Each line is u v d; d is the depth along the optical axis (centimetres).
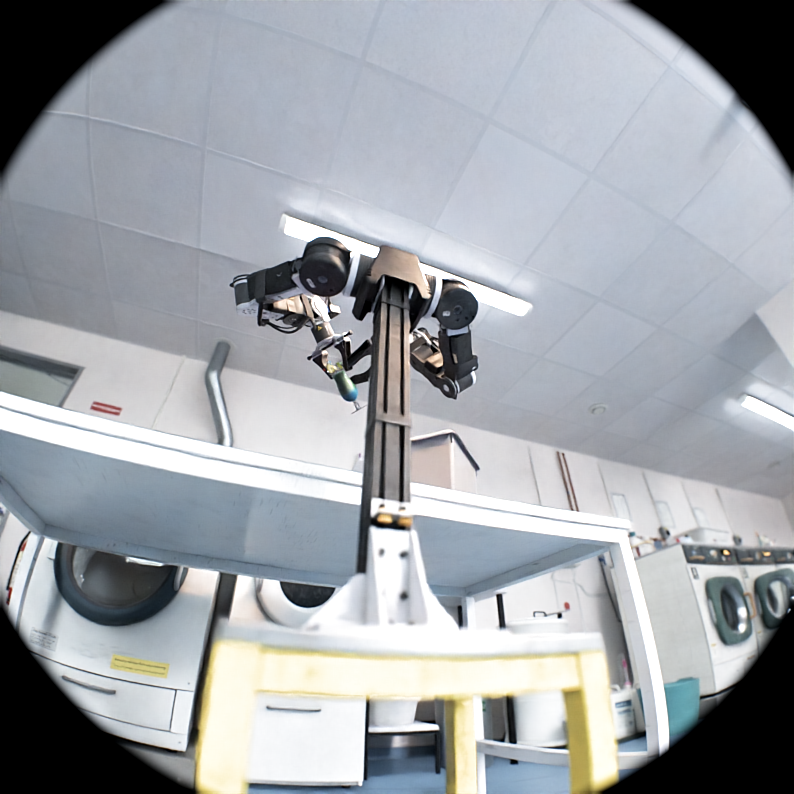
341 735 138.6
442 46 142.2
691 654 212.7
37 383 318.6
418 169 183.3
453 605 255.7
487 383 311.8
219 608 207.9
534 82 151.2
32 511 103.8
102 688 105.7
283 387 309.5
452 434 135.6
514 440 374.9
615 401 329.0
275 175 185.4
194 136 168.9
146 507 94.1
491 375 303.9
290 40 140.0
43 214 193.9
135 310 253.7
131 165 177.5
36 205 188.6
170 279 234.2
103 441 65.0
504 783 135.2
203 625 133.8
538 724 182.1
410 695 29.1
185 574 139.1
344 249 82.2
